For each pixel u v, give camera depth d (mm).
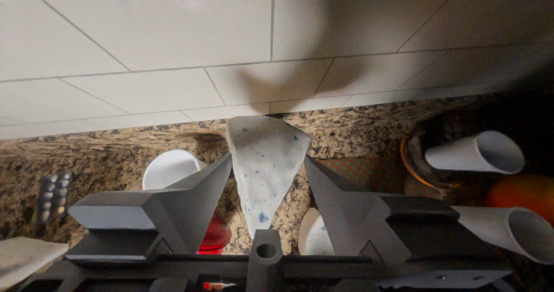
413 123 362
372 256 53
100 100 164
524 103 330
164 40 109
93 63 120
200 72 142
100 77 134
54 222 271
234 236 269
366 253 56
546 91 281
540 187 235
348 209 67
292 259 52
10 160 288
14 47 101
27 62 112
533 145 347
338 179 82
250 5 94
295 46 127
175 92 167
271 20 104
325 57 143
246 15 99
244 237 269
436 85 223
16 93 140
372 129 354
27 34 94
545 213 217
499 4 113
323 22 110
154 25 98
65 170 303
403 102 264
